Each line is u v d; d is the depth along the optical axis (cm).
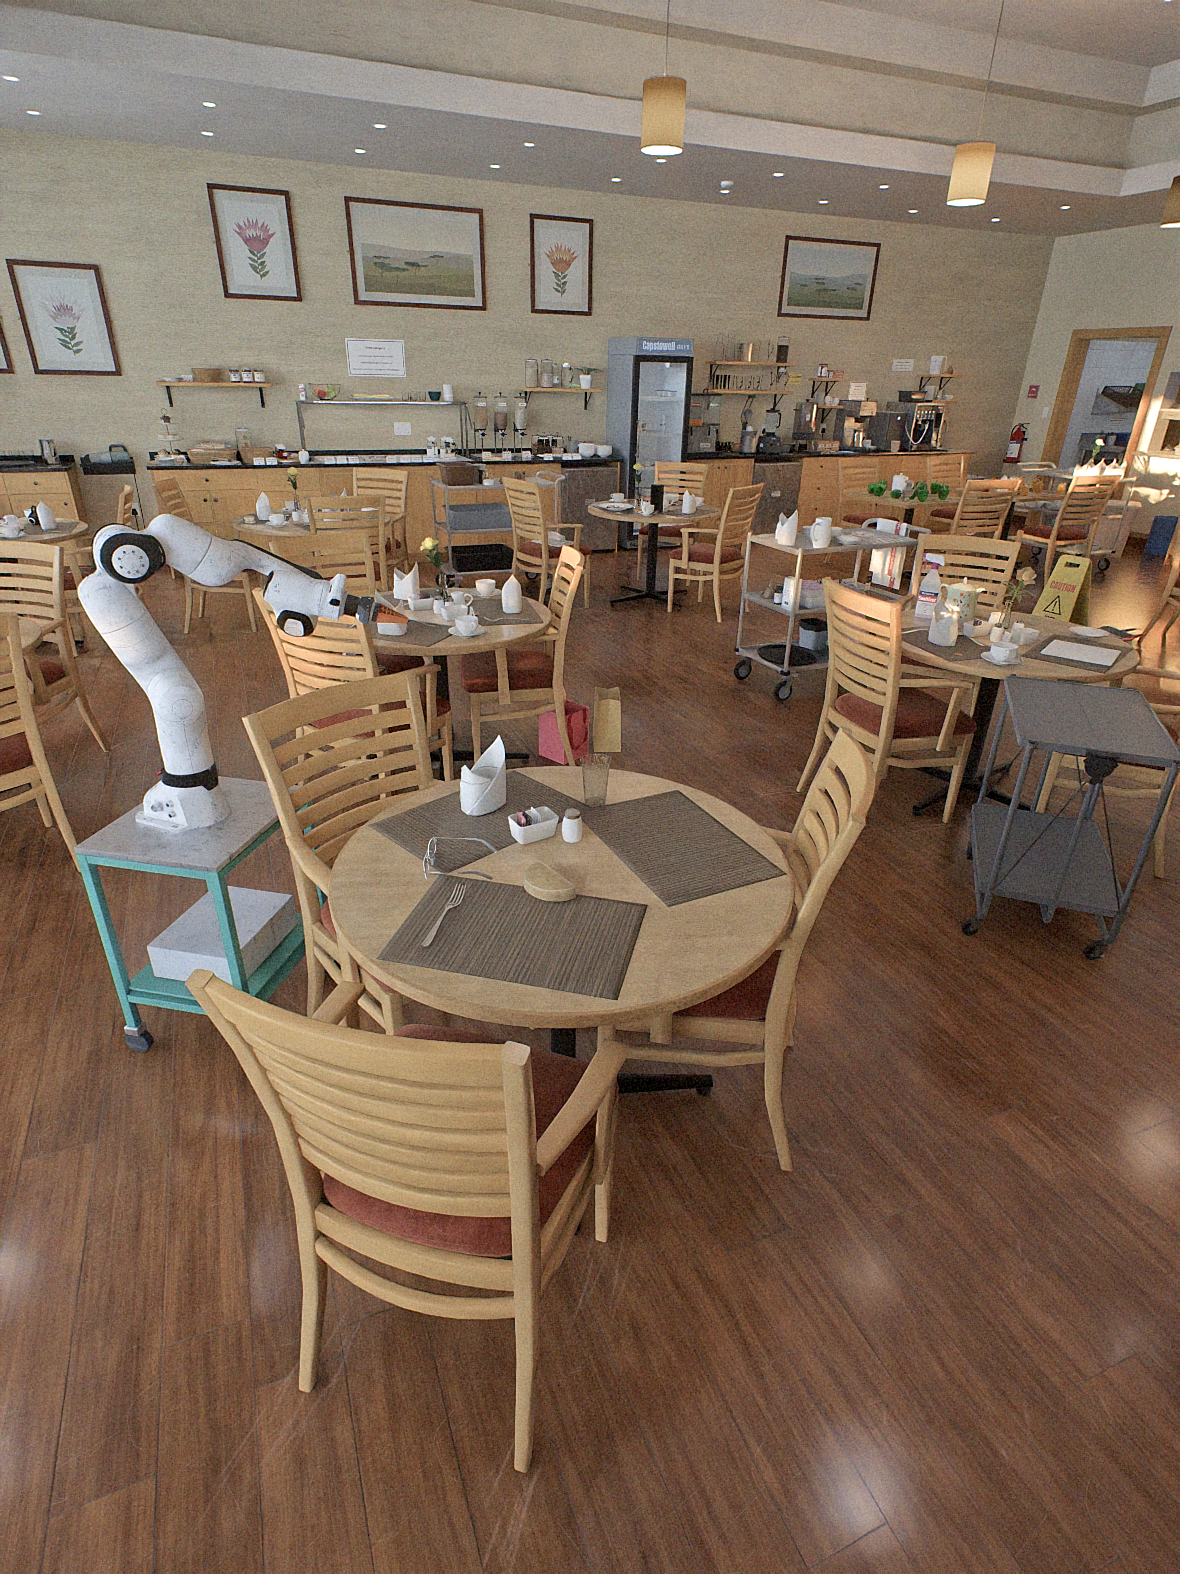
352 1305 169.7
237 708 458.0
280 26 519.6
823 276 898.5
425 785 231.3
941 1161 203.6
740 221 842.9
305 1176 138.0
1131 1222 190.2
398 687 223.5
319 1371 158.6
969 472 1083.4
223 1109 213.2
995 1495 143.6
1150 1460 148.9
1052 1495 143.8
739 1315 169.5
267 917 232.3
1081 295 969.6
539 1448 148.1
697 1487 143.5
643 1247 182.0
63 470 674.2
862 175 695.2
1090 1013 252.2
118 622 184.6
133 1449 147.0
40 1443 147.6
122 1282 173.1
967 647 337.6
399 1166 123.6
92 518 739.1
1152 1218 191.3
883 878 317.1
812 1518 140.1
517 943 158.5
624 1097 219.2
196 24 505.1
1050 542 741.5
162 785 209.0
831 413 971.9
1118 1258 182.4
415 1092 108.4
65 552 500.8
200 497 705.3
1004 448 1088.6
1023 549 928.0
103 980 256.3
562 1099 156.2
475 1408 153.5
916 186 732.3
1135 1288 176.6
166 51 483.4
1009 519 807.3
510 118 559.3
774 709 473.7
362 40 537.1
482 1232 134.3
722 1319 168.7
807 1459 147.5
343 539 404.3
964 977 265.9
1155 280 894.4
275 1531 137.2
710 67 618.4
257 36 517.5
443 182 733.7
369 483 655.4
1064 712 272.2
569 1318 168.2
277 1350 161.8
